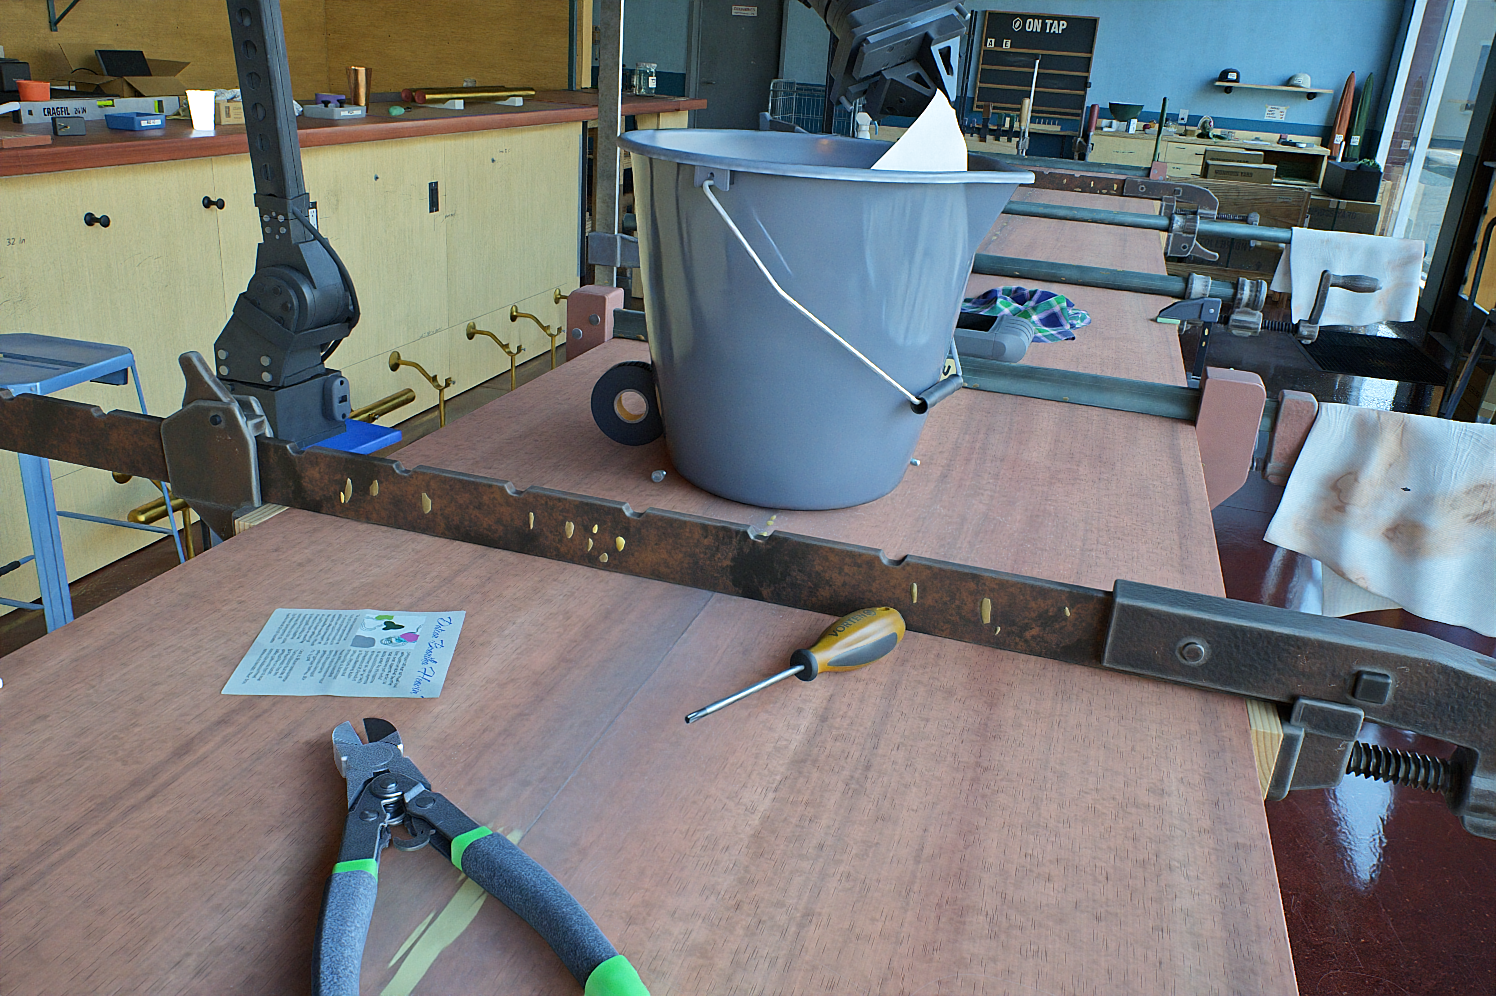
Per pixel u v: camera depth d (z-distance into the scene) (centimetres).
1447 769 68.8
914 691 69.1
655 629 74.1
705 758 61.3
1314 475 124.3
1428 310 747.5
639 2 1150.2
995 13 1058.3
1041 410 126.7
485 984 45.9
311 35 697.0
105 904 48.5
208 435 87.0
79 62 517.8
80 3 541.4
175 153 295.7
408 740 60.9
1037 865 55.0
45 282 278.3
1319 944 207.3
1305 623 68.7
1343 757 69.5
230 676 65.6
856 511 95.4
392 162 404.3
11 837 51.9
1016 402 128.9
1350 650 67.1
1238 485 125.3
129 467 91.4
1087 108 1063.0
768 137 106.1
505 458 101.3
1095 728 66.7
